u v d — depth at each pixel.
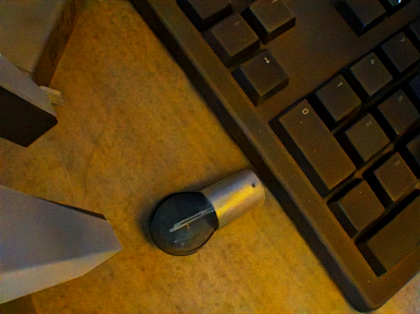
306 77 0.200
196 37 0.200
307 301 0.194
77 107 0.199
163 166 0.198
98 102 0.201
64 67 0.202
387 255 0.181
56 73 0.201
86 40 0.207
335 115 0.190
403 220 0.184
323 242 0.188
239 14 0.196
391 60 0.199
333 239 0.188
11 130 0.097
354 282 0.185
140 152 0.198
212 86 0.196
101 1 0.212
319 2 0.208
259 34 0.200
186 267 0.190
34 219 0.067
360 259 0.186
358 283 0.185
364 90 0.195
